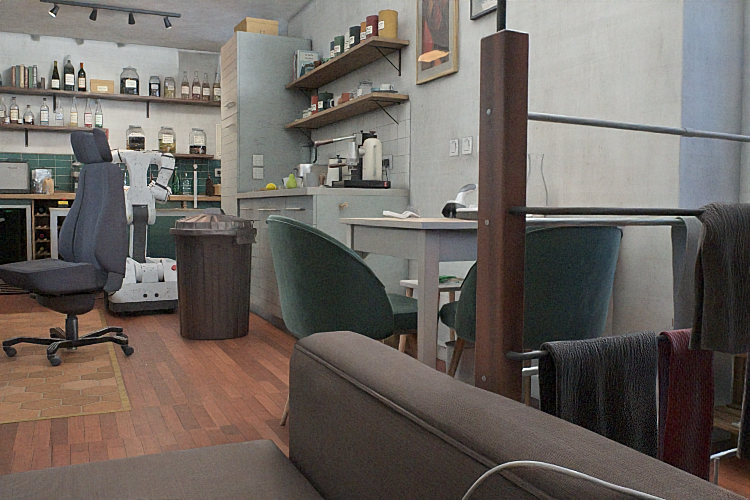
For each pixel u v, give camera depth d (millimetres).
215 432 2285
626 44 2270
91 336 3605
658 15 2140
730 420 1986
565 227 1845
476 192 3139
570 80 2532
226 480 838
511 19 2863
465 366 2459
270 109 5110
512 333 797
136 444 2154
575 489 451
